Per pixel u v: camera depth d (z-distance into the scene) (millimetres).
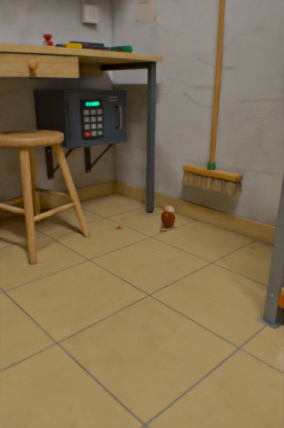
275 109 1365
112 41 1944
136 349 897
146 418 706
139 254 1405
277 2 1258
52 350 891
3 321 999
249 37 1371
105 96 1670
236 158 1541
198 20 1520
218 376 813
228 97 1503
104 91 1657
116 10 1867
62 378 804
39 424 687
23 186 1288
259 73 1378
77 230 1639
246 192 1543
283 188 877
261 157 1454
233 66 1452
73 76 1345
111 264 1324
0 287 1170
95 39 1870
